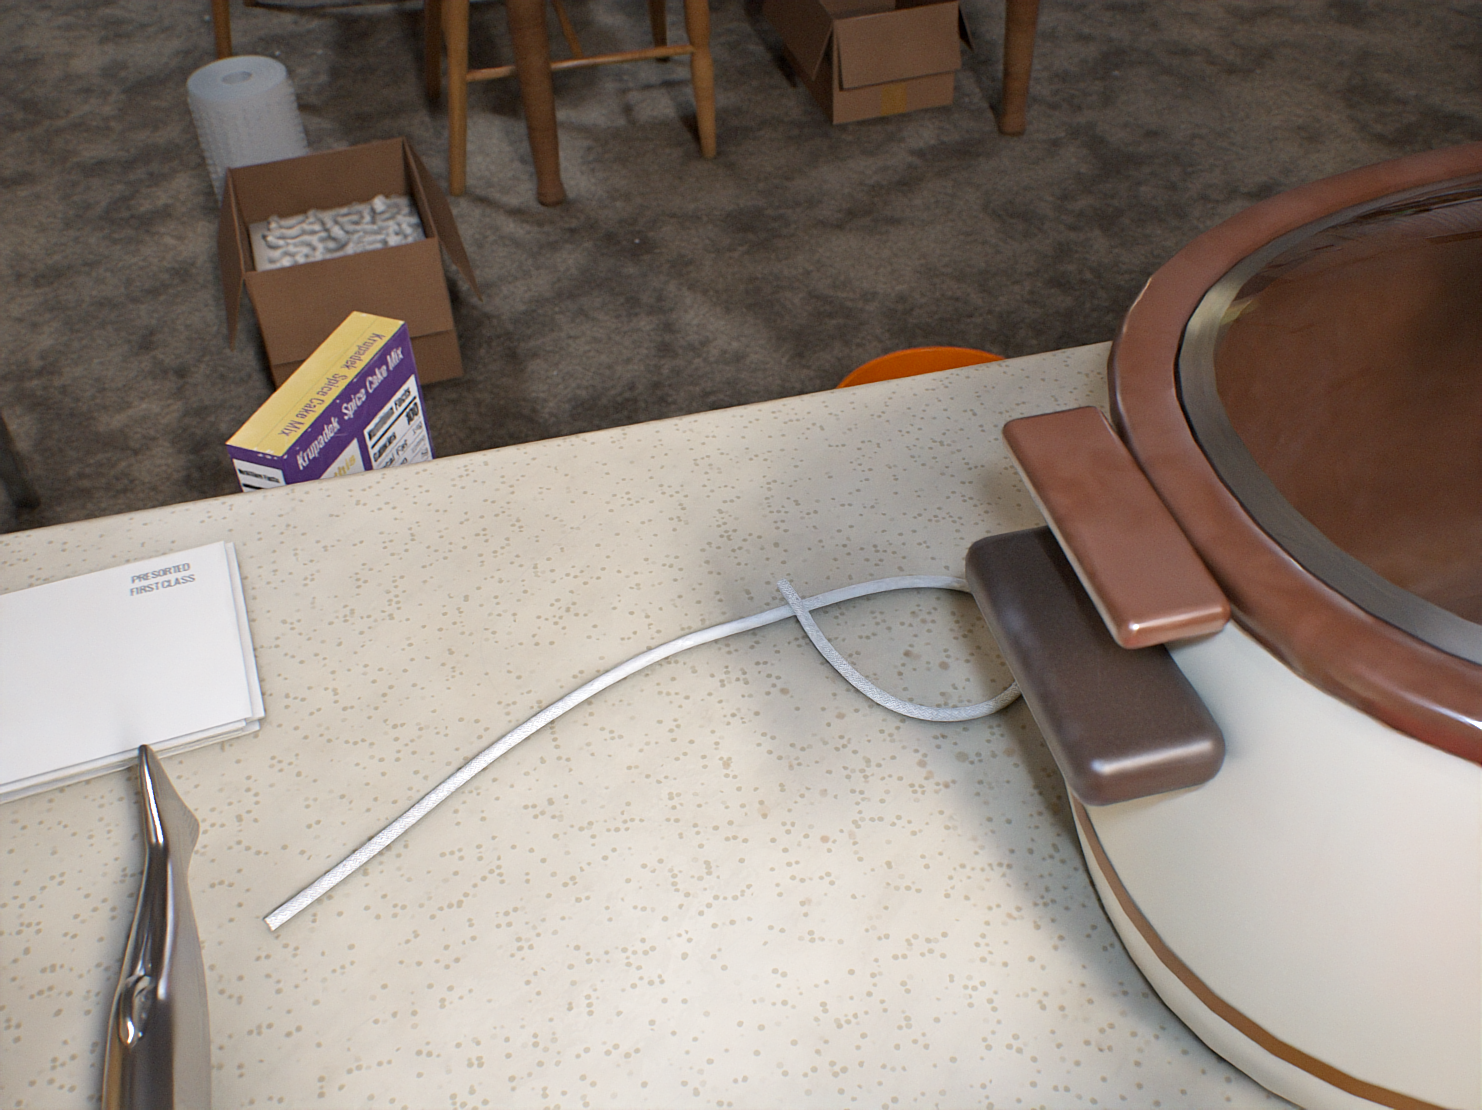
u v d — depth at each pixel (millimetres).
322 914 533
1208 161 2678
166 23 3211
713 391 2247
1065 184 2636
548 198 2624
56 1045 500
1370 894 377
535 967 515
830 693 599
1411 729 335
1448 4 3094
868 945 517
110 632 625
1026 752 575
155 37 3163
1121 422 404
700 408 2219
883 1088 480
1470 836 348
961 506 675
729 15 3155
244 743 590
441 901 535
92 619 631
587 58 2578
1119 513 376
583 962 516
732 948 518
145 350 2364
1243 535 367
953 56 2755
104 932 530
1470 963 375
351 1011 505
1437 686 331
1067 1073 482
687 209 2614
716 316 2385
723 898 533
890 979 508
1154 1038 490
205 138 2368
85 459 2178
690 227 2574
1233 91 2858
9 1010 510
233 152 2360
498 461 707
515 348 2340
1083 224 2542
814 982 508
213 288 2483
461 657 619
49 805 571
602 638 624
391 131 2843
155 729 588
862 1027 496
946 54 2751
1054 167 2677
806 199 2627
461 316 2404
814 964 513
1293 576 357
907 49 2730
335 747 587
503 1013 503
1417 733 335
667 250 2525
